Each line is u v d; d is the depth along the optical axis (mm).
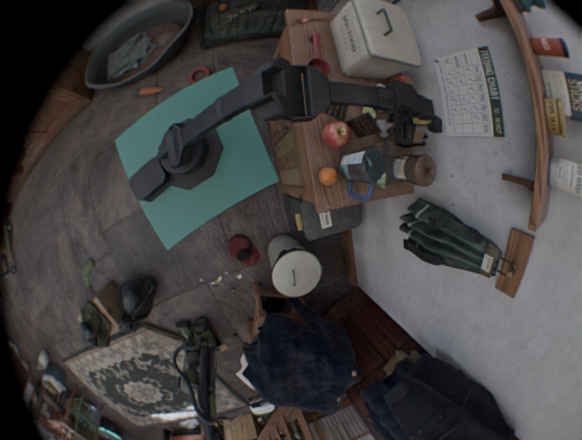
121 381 1009
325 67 362
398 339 1323
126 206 731
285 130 667
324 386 948
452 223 524
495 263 448
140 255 908
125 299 715
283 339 921
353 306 1742
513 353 480
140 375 1141
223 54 583
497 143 347
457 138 457
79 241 528
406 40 263
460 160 489
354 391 1189
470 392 622
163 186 375
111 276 797
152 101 517
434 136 531
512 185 364
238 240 1195
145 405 1254
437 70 358
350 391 1201
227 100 186
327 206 590
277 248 1155
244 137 439
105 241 699
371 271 1354
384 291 1277
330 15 259
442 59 314
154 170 315
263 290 1383
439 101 433
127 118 462
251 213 1216
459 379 669
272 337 942
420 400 544
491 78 238
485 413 524
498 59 178
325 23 277
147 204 372
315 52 315
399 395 589
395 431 678
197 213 469
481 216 503
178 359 1326
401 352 1157
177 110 298
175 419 1556
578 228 214
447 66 320
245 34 504
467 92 331
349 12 205
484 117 336
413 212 691
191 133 235
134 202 759
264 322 1067
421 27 266
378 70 373
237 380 1763
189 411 1615
